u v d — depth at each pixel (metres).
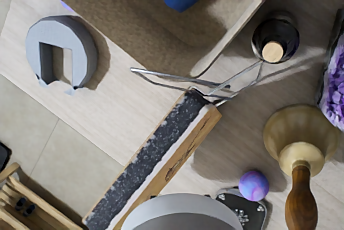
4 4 1.416
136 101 0.431
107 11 0.317
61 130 1.618
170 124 0.254
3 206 1.873
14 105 1.645
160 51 0.322
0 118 1.713
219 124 0.408
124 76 0.421
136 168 0.257
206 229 0.140
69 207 1.840
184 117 0.253
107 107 0.449
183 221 0.145
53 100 0.473
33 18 0.426
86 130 0.478
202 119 0.255
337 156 0.379
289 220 0.260
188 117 0.253
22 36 0.443
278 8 0.333
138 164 0.257
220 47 0.268
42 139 1.684
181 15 0.360
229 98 0.370
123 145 0.468
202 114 0.251
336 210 0.408
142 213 0.189
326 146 0.348
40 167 1.776
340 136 0.368
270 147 0.386
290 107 0.367
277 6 0.333
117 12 0.327
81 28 0.401
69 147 1.649
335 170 0.386
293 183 0.303
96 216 0.261
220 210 0.191
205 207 0.188
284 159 0.338
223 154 0.424
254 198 0.395
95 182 1.696
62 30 0.392
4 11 1.431
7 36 0.451
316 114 0.357
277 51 0.252
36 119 1.638
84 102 0.458
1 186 1.949
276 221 0.442
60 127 1.612
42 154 1.729
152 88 0.416
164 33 0.354
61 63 0.442
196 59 0.324
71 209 1.842
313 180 0.400
